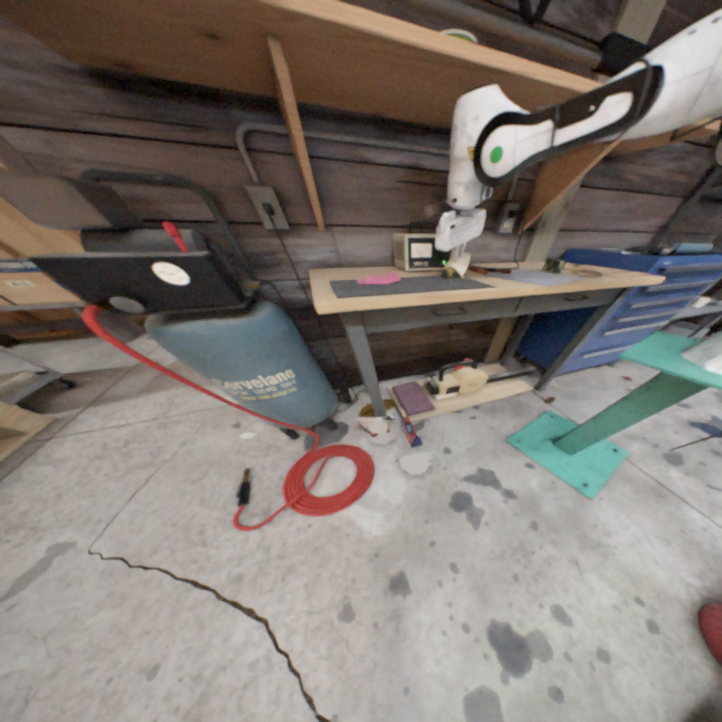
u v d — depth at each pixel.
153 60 0.390
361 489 0.882
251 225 0.671
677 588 0.663
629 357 0.551
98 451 1.018
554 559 0.715
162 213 0.593
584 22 0.572
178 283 0.435
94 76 0.427
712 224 1.361
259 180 0.595
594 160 0.655
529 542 0.753
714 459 1.045
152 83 0.451
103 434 1.099
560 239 1.081
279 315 0.656
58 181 0.352
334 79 0.430
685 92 0.287
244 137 0.541
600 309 0.949
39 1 0.289
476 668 0.536
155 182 0.523
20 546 0.717
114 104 0.456
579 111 0.306
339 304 0.464
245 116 0.518
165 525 0.775
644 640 0.578
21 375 1.205
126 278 0.405
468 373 1.164
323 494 0.874
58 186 0.356
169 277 0.423
